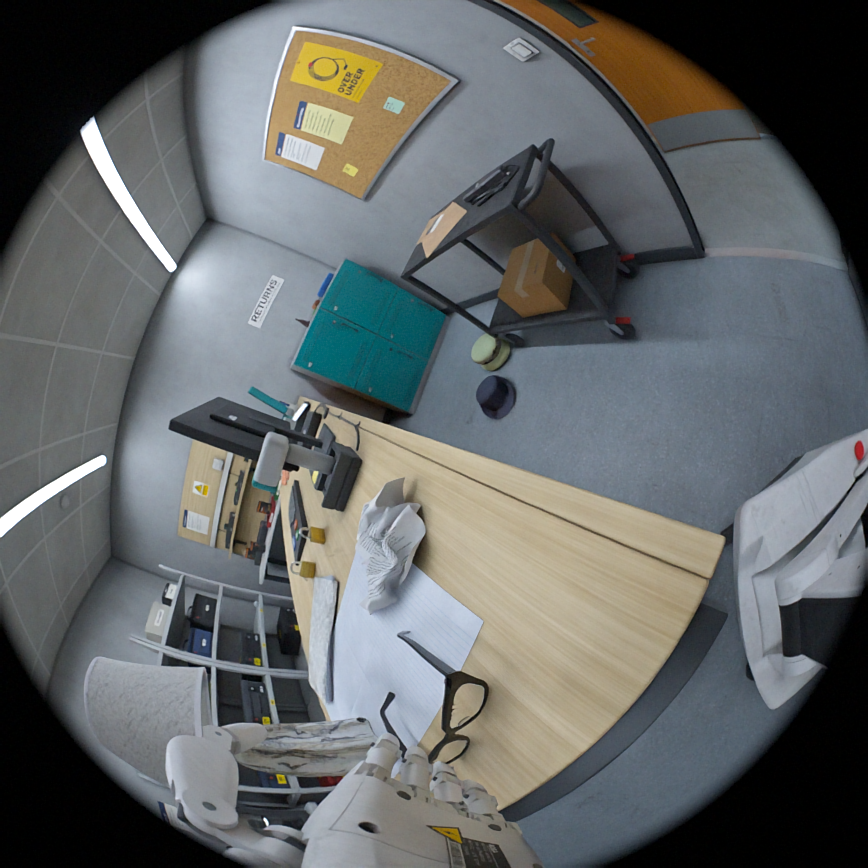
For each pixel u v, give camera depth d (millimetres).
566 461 1169
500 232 1299
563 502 199
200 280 1745
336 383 2206
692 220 582
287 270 2127
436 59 332
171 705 113
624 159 516
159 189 726
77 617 633
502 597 212
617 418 1012
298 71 343
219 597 1663
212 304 1861
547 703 135
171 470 1898
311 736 212
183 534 1988
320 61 309
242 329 2051
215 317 1903
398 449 451
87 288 606
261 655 1415
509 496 248
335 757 194
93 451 1179
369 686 303
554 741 111
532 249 1123
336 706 352
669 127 500
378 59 335
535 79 333
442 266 1850
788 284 301
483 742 150
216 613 1483
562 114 453
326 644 419
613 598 140
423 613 279
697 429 707
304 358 1963
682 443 750
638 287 1014
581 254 1103
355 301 2063
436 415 2187
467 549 265
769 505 266
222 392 2063
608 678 114
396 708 247
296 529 841
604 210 830
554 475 1200
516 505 236
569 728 111
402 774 71
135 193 542
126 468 1636
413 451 412
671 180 462
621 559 146
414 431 2393
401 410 2521
